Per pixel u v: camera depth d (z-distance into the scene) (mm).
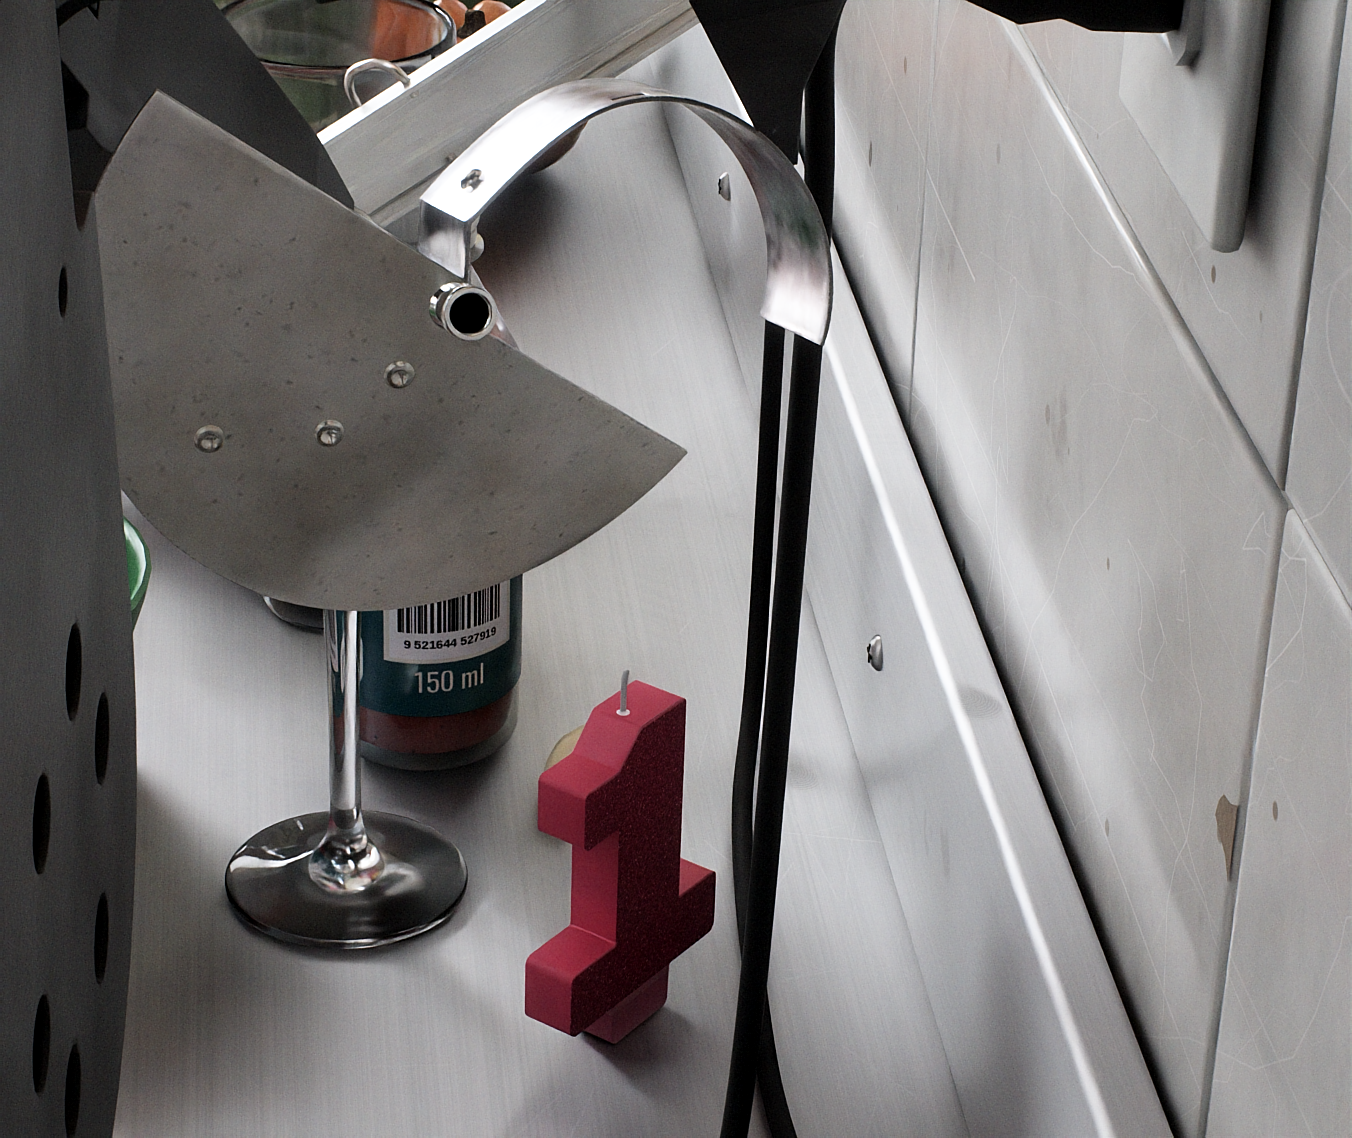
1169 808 652
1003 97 780
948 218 846
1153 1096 651
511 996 810
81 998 225
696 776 896
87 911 227
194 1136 761
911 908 829
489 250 1187
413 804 880
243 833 866
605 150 1270
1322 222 546
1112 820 697
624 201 1228
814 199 605
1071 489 724
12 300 193
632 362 1112
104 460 228
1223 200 578
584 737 763
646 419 1077
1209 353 615
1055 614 742
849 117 986
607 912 776
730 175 1117
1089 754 715
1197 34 583
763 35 506
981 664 789
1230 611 606
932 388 873
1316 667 557
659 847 781
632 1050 793
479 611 873
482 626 875
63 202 209
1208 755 623
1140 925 676
